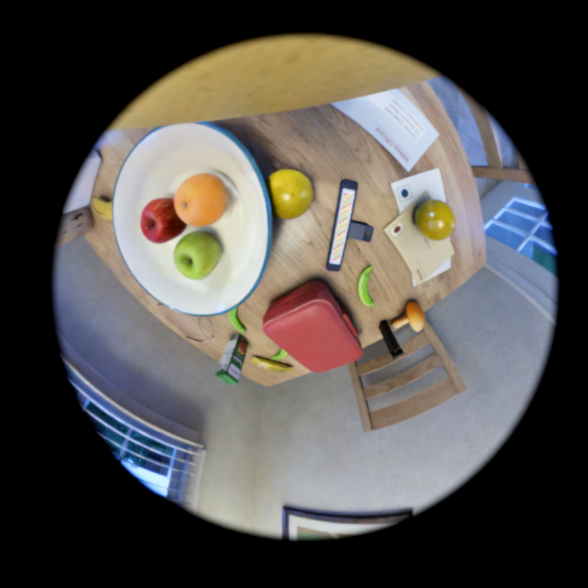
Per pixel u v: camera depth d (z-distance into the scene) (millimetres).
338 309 277
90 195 146
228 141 120
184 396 639
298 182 160
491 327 403
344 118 156
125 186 126
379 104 134
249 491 453
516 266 393
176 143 125
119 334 501
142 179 144
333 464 462
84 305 358
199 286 267
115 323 503
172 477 282
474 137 489
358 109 143
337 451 507
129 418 336
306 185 167
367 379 706
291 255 277
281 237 260
